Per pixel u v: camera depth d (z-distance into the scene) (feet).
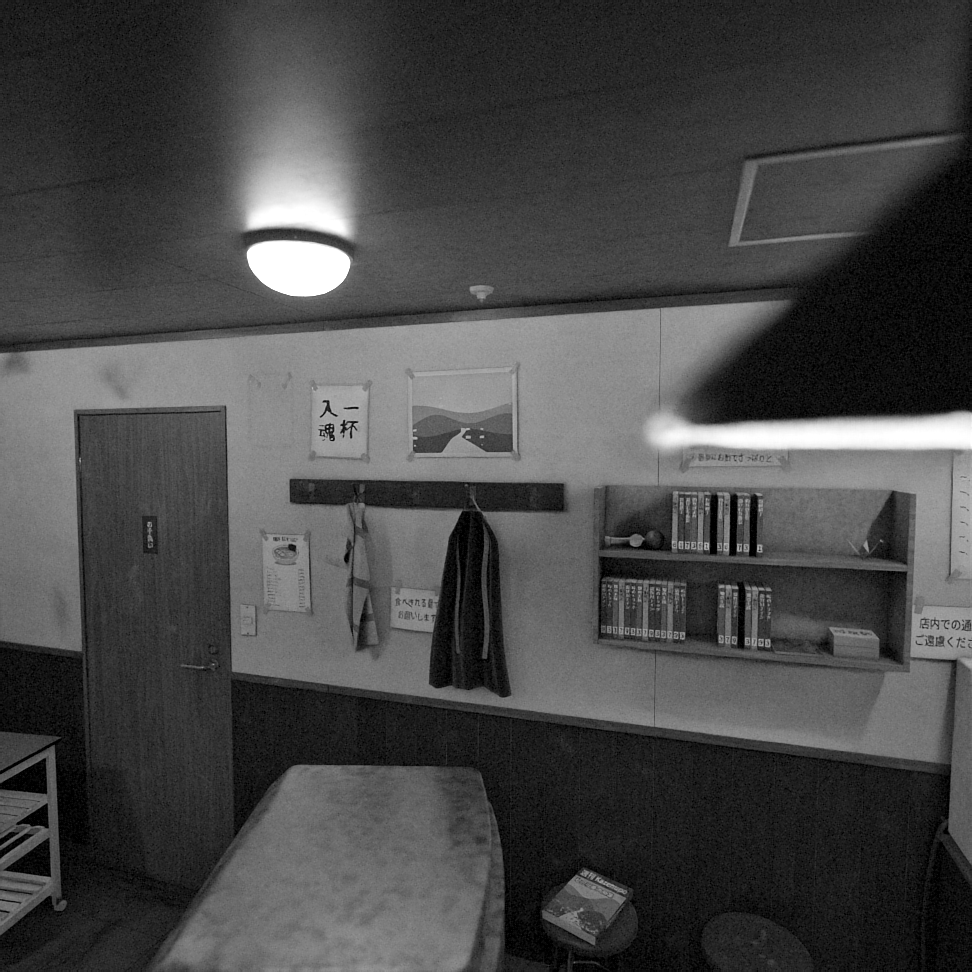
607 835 6.930
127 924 8.177
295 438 7.903
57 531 9.244
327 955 3.686
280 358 7.911
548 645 7.027
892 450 0.401
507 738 7.234
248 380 8.076
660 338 6.501
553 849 7.131
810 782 6.265
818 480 6.106
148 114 2.955
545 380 6.885
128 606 8.894
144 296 6.441
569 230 4.524
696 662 6.545
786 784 6.335
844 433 0.425
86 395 8.936
